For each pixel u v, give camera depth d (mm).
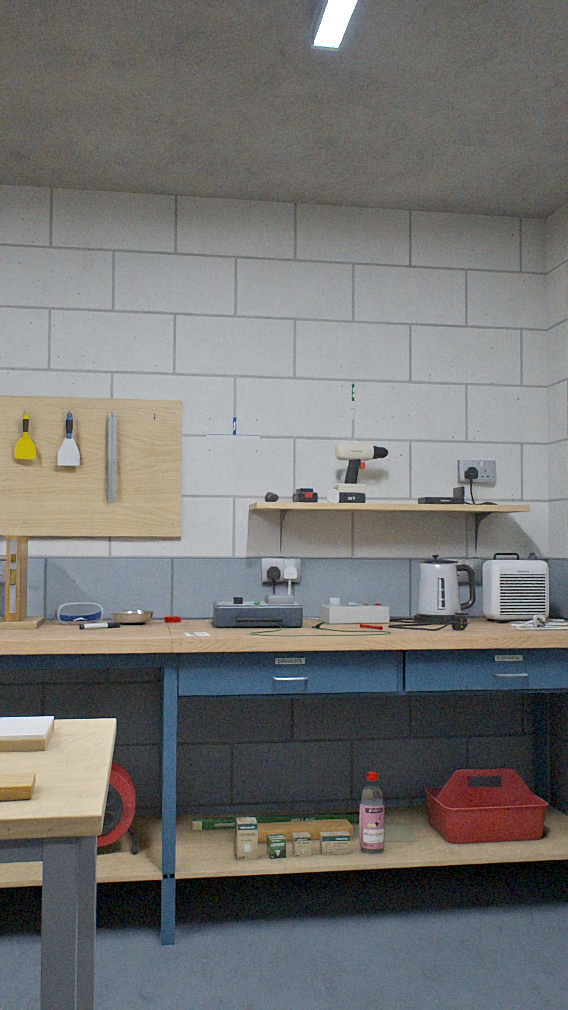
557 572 3511
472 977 2510
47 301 3337
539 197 3424
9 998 2380
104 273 3373
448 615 3216
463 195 3409
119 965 2569
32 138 2949
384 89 2618
